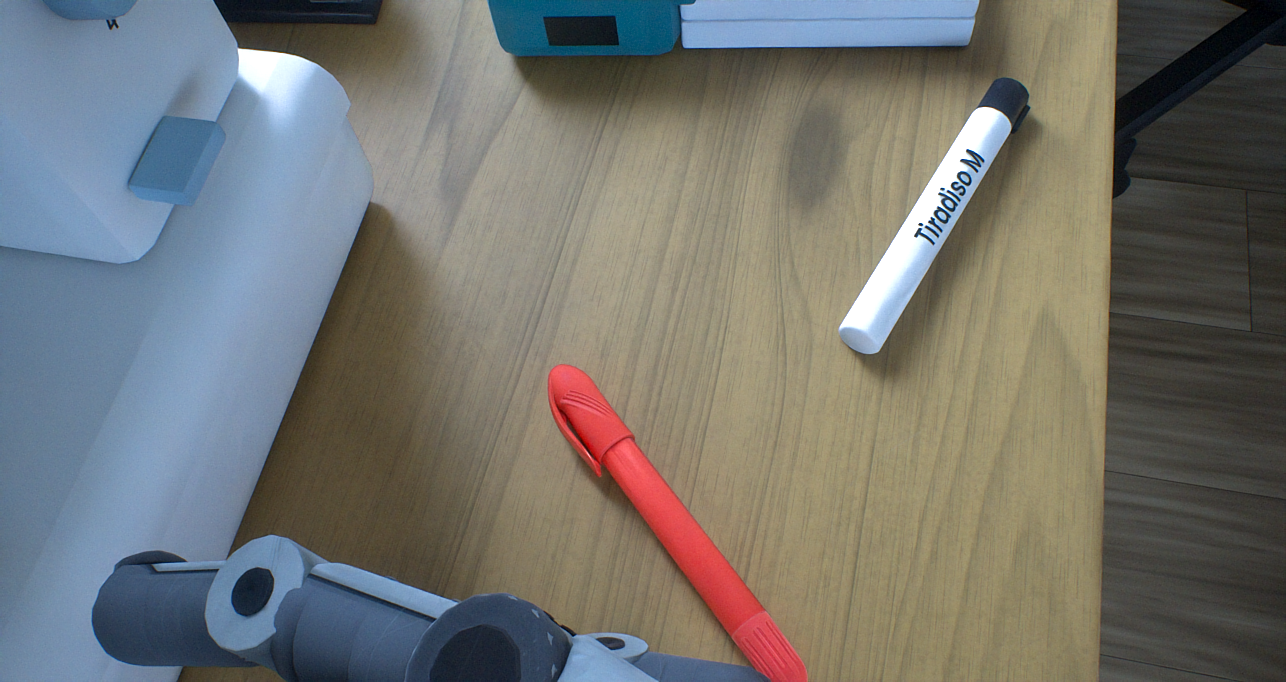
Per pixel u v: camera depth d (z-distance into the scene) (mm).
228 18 499
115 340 334
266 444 380
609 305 411
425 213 440
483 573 366
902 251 390
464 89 470
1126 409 1150
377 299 423
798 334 397
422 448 391
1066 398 374
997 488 362
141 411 324
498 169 447
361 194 423
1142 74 1355
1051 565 348
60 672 295
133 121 322
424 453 390
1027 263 401
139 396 325
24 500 311
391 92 473
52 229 324
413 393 402
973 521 357
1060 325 387
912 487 365
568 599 359
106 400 324
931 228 393
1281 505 1085
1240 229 1238
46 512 309
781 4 437
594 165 443
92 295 343
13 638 292
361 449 393
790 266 411
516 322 412
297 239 380
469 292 420
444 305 418
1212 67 1205
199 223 353
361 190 422
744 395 387
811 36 451
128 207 326
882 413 379
